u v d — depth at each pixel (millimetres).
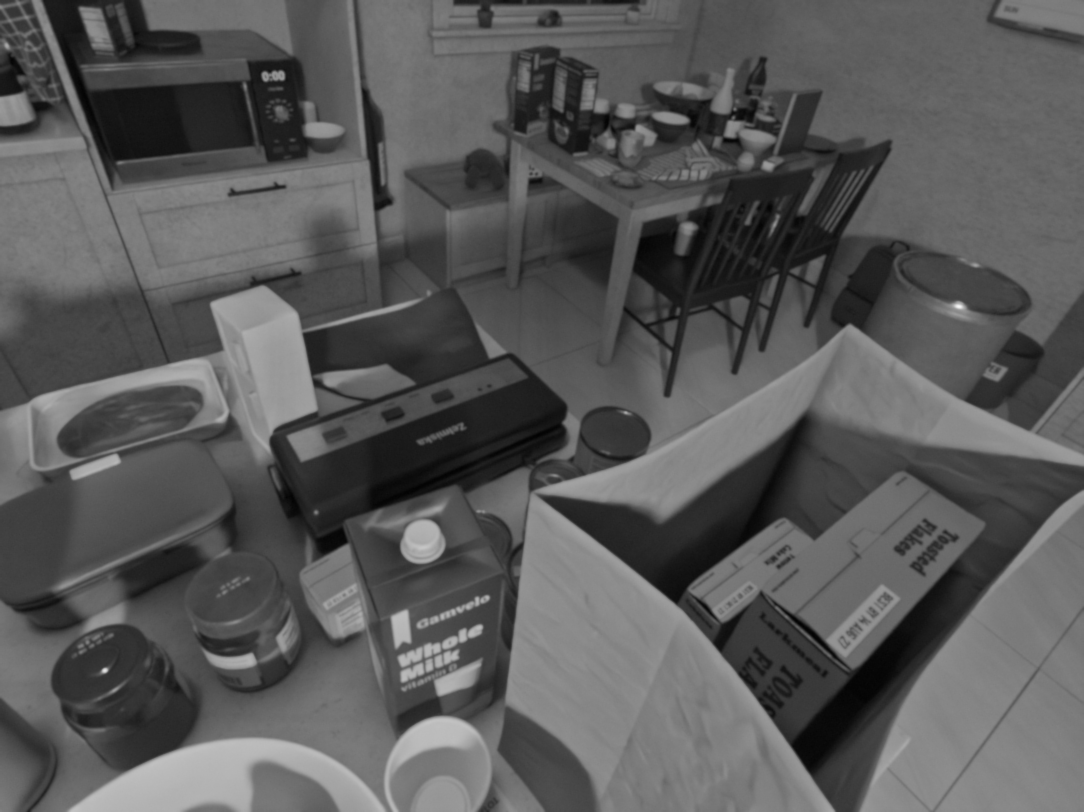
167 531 625
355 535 457
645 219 2163
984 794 1435
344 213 2114
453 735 504
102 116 1605
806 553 409
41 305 1734
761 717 257
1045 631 1789
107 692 456
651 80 3369
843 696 635
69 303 1773
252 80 1761
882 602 384
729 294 2301
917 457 474
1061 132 2275
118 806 441
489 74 2786
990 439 433
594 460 723
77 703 450
